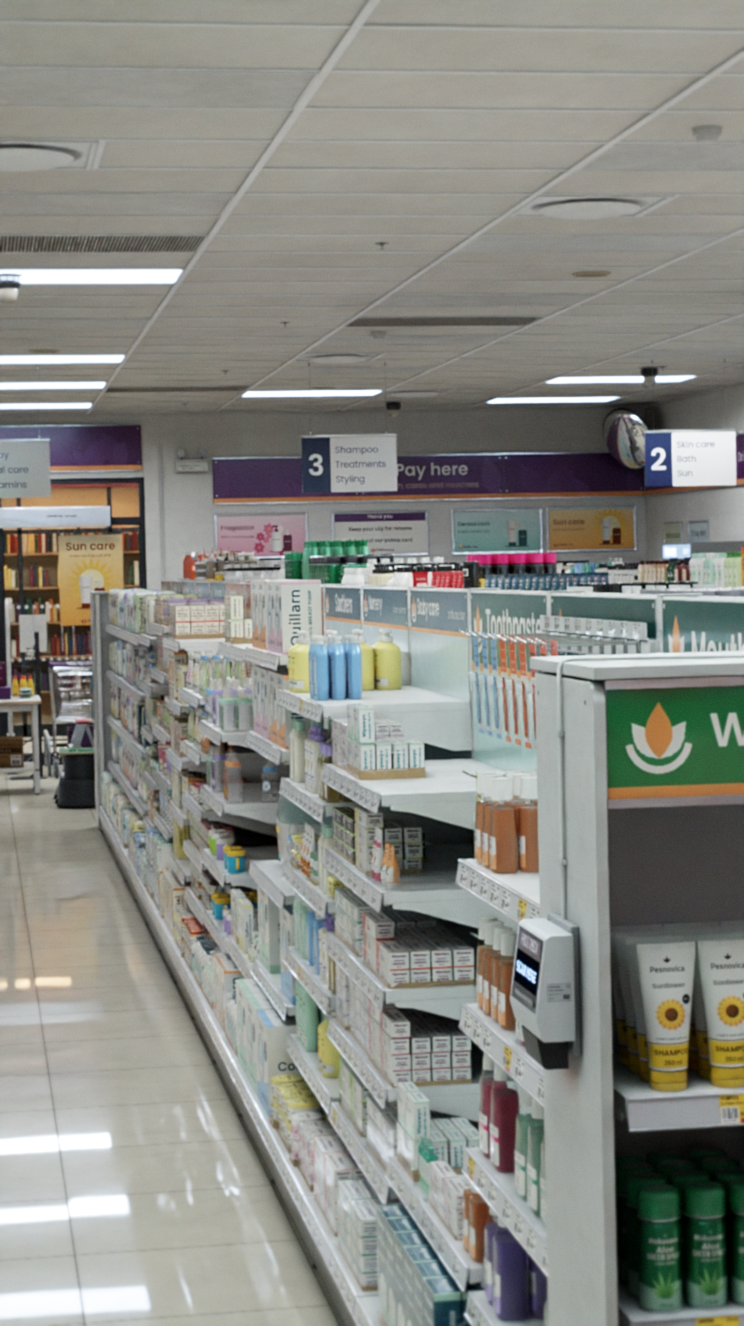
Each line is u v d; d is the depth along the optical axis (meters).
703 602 4.318
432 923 5.976
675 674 3.260
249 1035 7.722
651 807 3.576
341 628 8.625
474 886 4.389
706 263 12.398
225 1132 7.913
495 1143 4.390
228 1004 8.503
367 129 8.363
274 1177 7.200
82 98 7.672
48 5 6.437
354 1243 5.617
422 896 5.469
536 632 5.615
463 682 6.479
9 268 11.921
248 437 23.304
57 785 19.680
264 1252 6.520
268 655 7.440
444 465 23.603
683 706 3.270
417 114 8.112
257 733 7.976
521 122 8.305
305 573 11.036
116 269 12.029
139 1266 6.417
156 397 21.034
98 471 23.061
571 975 3.343
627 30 6.871
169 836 11.696
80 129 8.245
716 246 11.731
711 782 3.280
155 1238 6.681
